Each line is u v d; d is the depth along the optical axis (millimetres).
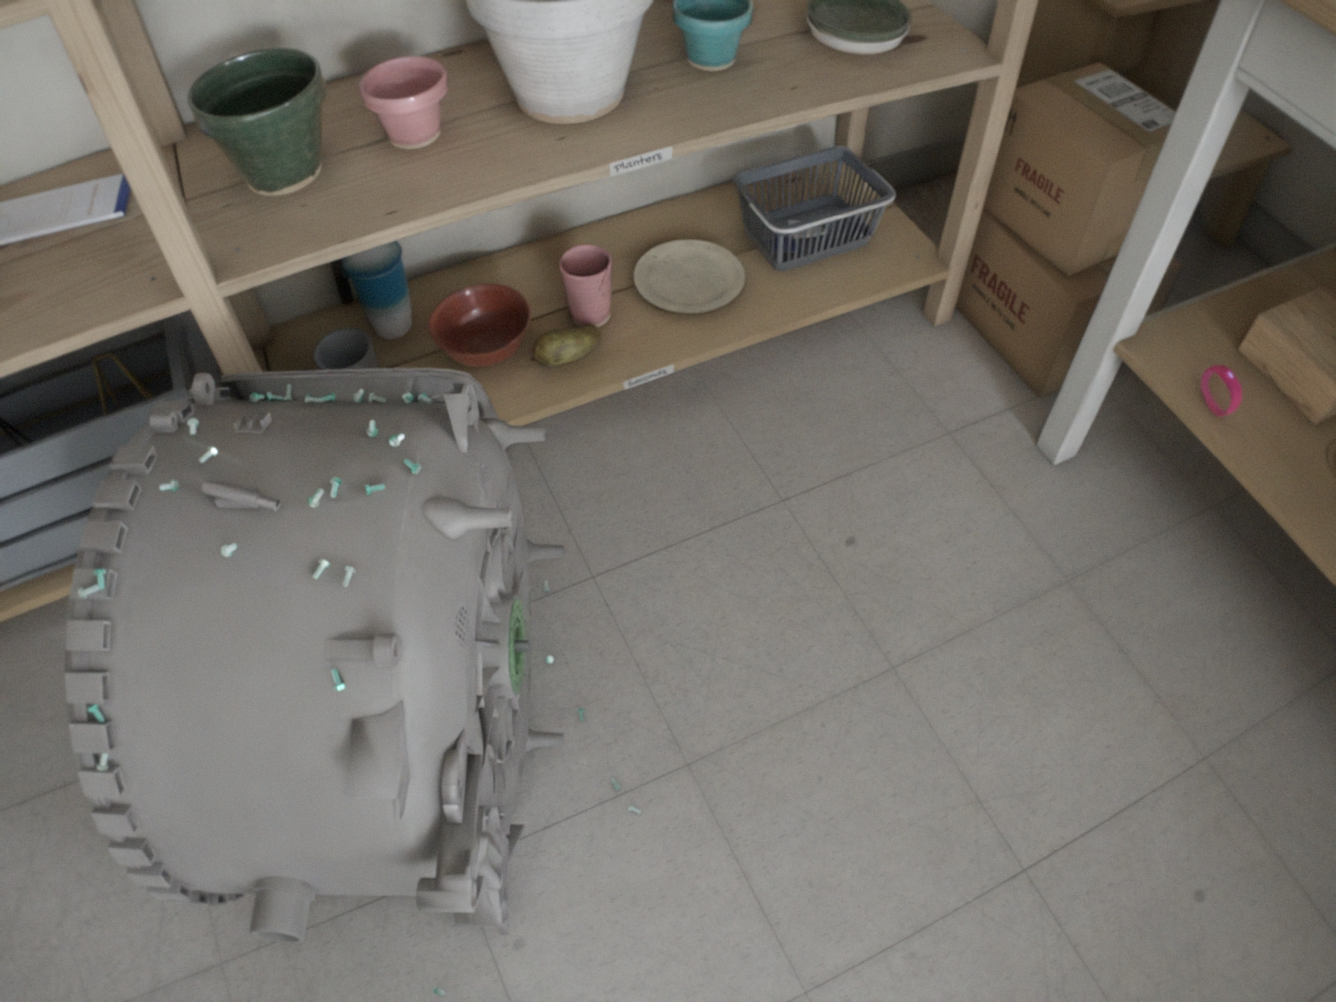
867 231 1540
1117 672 1251
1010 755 1186
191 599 741
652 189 1625
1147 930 1050
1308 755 1171
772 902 1085
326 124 1158
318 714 735
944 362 1592
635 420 1519
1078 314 1400
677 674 1260
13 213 1063
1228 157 1563
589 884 1099
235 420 866
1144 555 1361
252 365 1078
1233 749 1180
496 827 881
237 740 735
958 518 1404
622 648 1283
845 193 1594
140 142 828
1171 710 1216
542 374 1401
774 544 1380
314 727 736
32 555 1161
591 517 1410
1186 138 1005
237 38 1131
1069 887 1085
